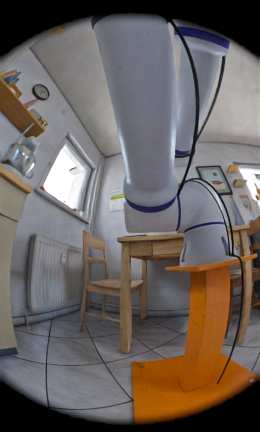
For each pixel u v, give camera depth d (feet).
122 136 0.614
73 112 3.995
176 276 3.673
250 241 2.860
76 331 2.015
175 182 0.965
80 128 4.689
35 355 0.682
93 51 1.273
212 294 0.813
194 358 0.557
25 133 1.987
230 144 4.891
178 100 0.653
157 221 1.141
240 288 2.679
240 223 3.291
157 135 0.538
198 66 0.248
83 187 5.468
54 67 1.511
